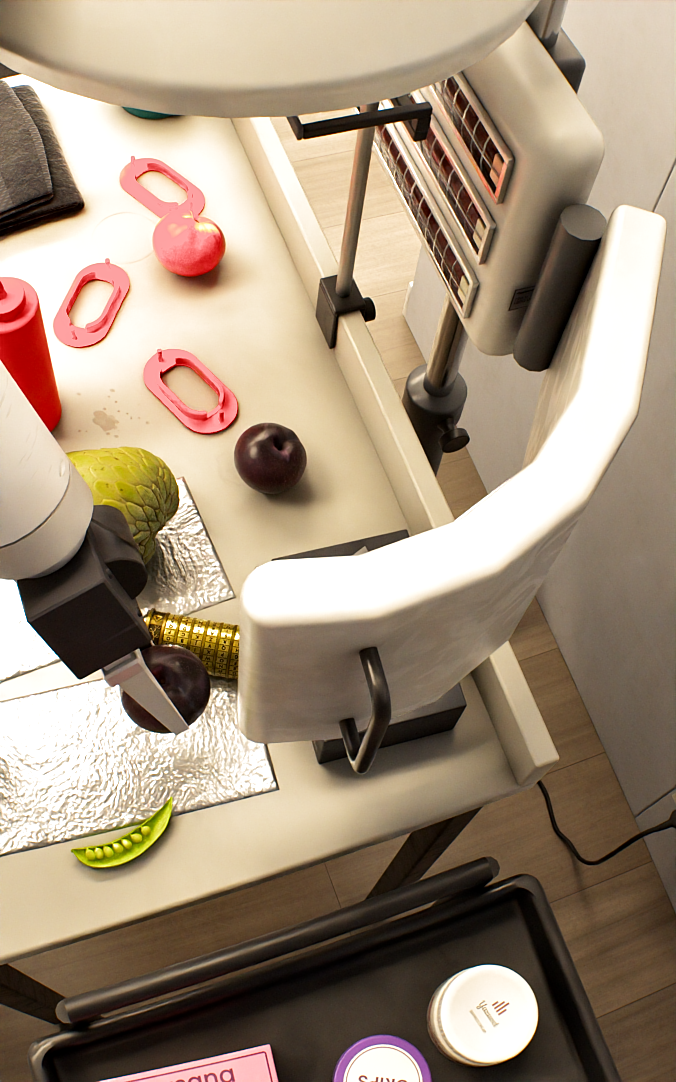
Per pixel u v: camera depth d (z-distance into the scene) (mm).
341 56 525
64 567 641
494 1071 788
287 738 730
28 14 519
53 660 907
